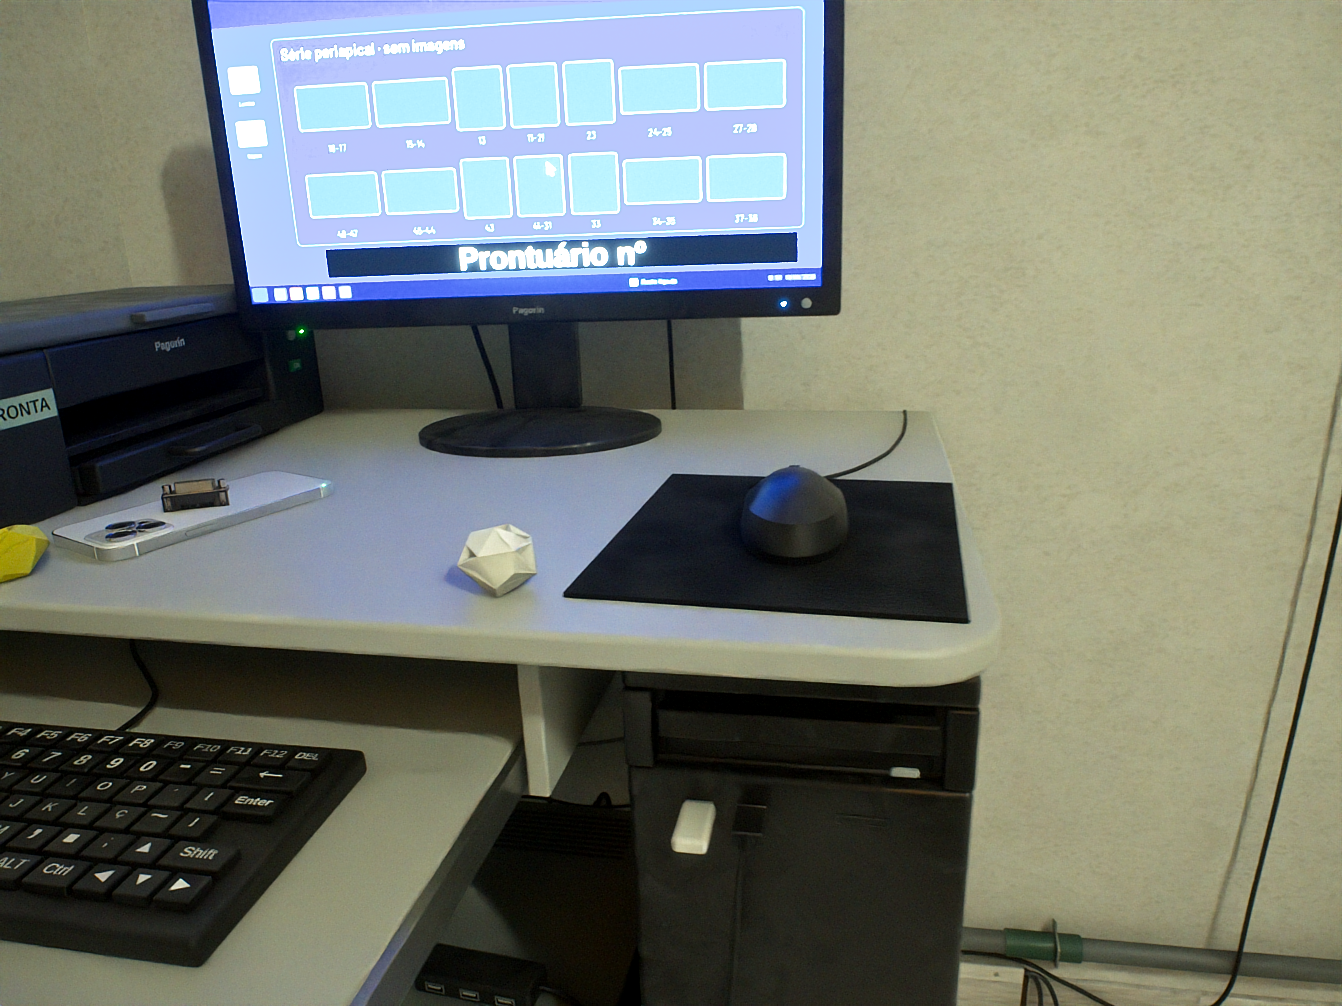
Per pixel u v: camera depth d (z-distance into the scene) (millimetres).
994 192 834
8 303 769
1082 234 830
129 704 559
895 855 483
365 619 439
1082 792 987
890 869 486
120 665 610
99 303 713
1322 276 802
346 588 477
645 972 537
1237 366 837
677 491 614
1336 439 838
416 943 373
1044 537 916
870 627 411
